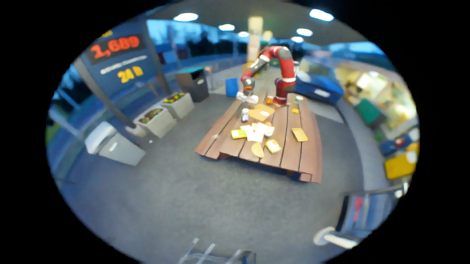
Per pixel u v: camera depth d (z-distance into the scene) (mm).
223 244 619
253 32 1711
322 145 1534
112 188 951
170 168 1308
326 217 727
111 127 747
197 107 2236
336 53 3294
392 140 946
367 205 503
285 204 972
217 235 716
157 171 1263
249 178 1236
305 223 738
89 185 831
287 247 509
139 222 683
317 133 1190
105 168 1170
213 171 1302
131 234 484
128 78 971
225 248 572
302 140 774
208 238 677
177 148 1531
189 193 1091
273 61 6776
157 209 887
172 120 1767
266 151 722
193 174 1267
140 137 1609
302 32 1664
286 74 605
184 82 1837
